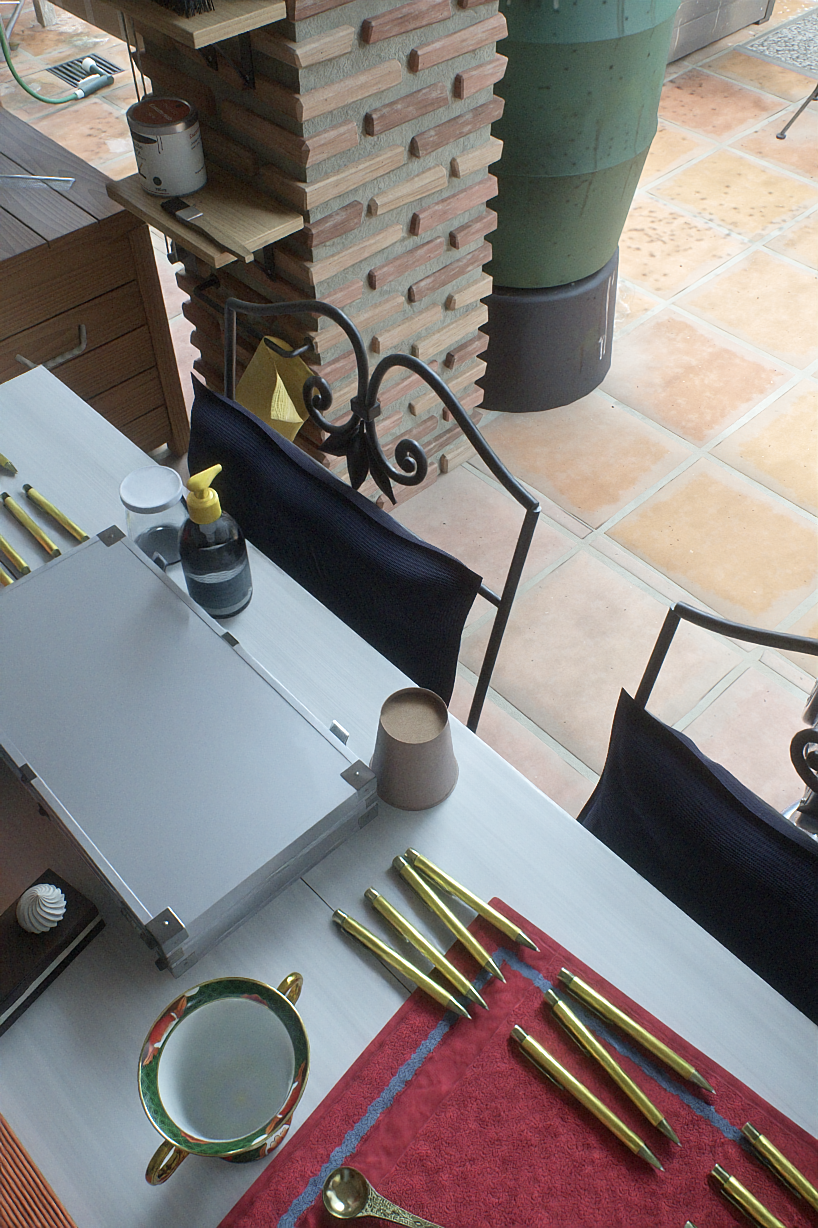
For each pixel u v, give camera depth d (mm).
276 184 1589
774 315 2683
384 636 1054
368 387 1041
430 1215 689
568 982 781
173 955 767
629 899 837
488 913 814
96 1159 715
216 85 1596
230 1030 708
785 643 799
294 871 834
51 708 879
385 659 995
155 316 2060
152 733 863
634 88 1917
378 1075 746
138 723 869
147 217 1592
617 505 2230
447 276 1903
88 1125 729
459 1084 742
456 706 1891
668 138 3309
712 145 3278
